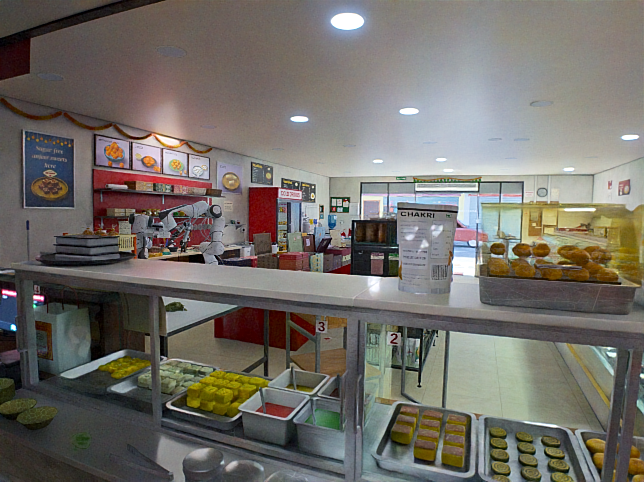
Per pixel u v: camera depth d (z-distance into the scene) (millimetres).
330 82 3487
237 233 7923
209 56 2913
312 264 4643
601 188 9320
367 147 6900
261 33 2525
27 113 4016
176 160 6208
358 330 926
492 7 2119
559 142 5917
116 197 5176
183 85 3599
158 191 5559
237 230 7918
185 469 895
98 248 1397
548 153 6975
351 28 2424
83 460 1010
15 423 1167
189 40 2629
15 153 3962
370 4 2141
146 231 3125
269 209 8050
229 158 7557
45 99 3994
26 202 4086
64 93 3799
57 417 1220
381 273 3410
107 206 5051
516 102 3922
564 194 10280
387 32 2481
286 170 9803
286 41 2645
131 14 2254
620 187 7998
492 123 4863
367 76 3312
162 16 2287
